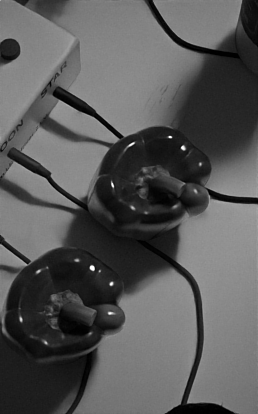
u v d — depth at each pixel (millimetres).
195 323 654
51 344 566
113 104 710
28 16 668
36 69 653
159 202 608
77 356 580
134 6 740
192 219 680
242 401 636
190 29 735
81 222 677
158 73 720
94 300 584
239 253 673
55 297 585
